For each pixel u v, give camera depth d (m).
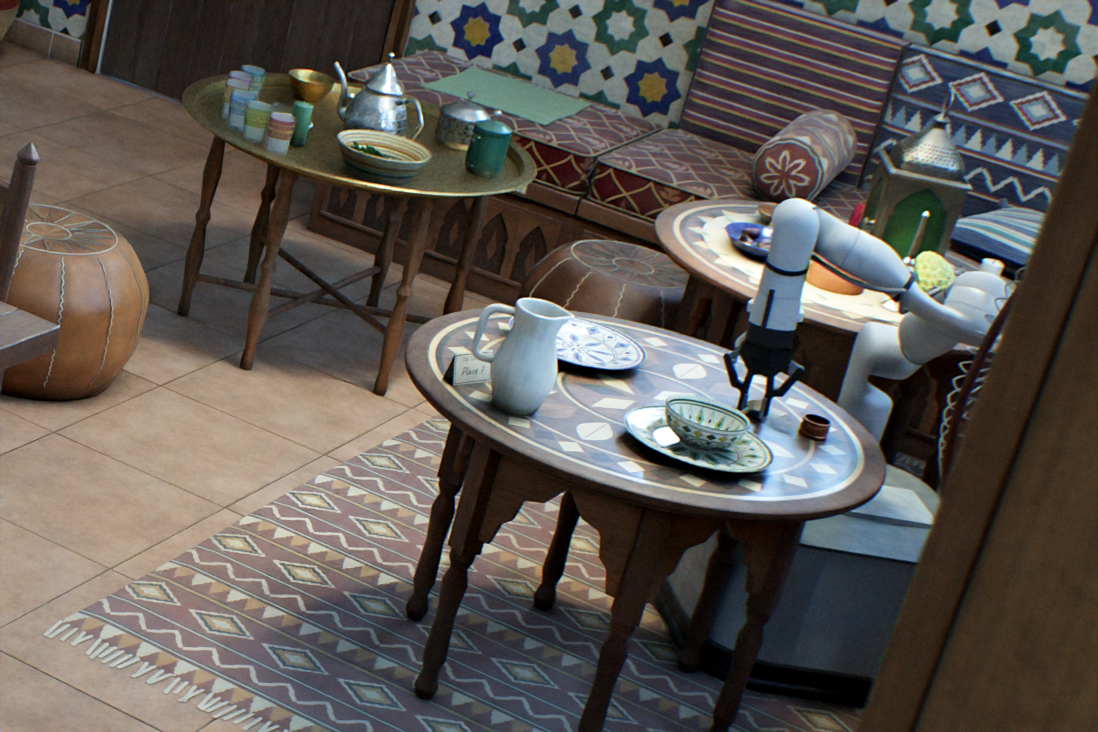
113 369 4.965
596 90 6.425
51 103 6.920
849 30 5.913
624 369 4.098
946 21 5.883
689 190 5.682
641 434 3.786
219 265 5.902
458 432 4.164
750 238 4.896
